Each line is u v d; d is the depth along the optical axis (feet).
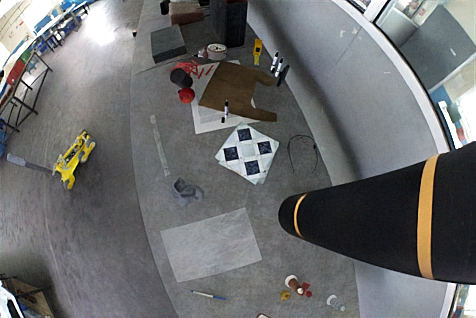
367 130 2.151
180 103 2.424
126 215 4.273
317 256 1.983
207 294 1.744
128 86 5.445
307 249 2.005
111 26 6.765
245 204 2.114
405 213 0.410
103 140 4.805
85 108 5.082
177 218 1.998
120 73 5.617
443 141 0.916
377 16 1.159
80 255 3.640
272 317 1.706
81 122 4.909
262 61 2.785
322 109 3.119
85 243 3.806
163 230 1.938
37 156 4.269
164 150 2.215
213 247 1.939
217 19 2.455
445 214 0.231
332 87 2.613
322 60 2.566
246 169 2.172
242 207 2.101
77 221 3.959
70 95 5.217
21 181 3.757
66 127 4.793
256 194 2.157
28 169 4.013
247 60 2.763
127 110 5.164
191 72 2.602
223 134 2.338
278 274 1.895
